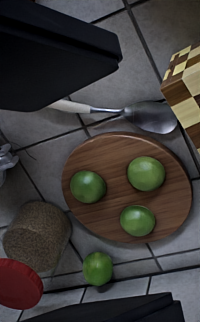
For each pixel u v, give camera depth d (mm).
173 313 86
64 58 88
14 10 75
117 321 75
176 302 89
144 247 646
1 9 72
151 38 481
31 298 558
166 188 567
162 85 418
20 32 76
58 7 486
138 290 655
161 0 457
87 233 656
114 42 97
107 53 96
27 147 600
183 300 599
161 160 547
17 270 536
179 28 468
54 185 622
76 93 538
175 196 570
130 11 473
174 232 618
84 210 618
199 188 570
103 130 557
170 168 550
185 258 639
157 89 511
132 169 547
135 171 543
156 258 653
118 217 610
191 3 452
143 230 587
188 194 564
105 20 482
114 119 545
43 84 99
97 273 639
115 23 481
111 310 83
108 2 471
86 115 551
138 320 78
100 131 559
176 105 418
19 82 95
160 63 494
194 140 434
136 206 589
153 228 607
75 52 87
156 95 516
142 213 583
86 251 677
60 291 735
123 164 562
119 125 548
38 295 552
